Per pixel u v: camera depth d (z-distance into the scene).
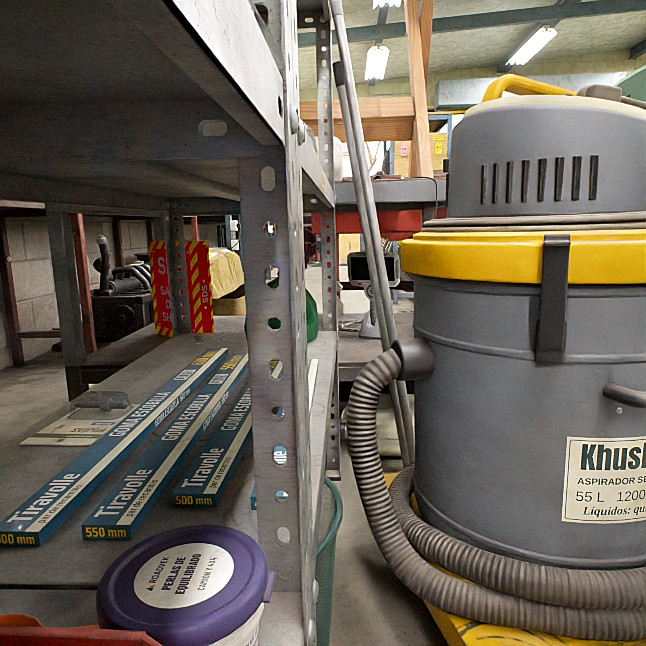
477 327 0.630
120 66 0.237
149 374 0.907
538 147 0.599
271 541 0.350
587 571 0.598
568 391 0.587
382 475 0.705
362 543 1.023
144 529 0.435
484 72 8.085
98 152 0.307
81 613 0.341
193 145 0.303
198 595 0.269
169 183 0.671
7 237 2.449
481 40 6.813
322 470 0.559
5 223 2.361
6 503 0.483
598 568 0.622
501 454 0.636
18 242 2.530
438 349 0.692
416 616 0.829
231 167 0.631
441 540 0.676
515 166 0.617
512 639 0.604
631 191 0.587
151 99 0.298
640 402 0.533
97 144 0.306
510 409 0.619
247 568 0.290
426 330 0.718
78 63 0.231
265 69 0.208
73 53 0.218
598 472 0.598
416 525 0.721
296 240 0.302
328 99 1.145
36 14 0.178
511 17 5.602
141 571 0.289
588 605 0.580
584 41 7.328
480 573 0.625
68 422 0.679
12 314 2.406
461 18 5.628
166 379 0.874
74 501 0.465
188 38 0.114
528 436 0.613
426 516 0.770
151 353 1.060
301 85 8.019
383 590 0.890
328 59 1.130
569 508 0.612
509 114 0.616
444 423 0.698
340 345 1.476
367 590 0.891
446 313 0.668
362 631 0.801
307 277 6.451
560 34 6.912
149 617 0.255
